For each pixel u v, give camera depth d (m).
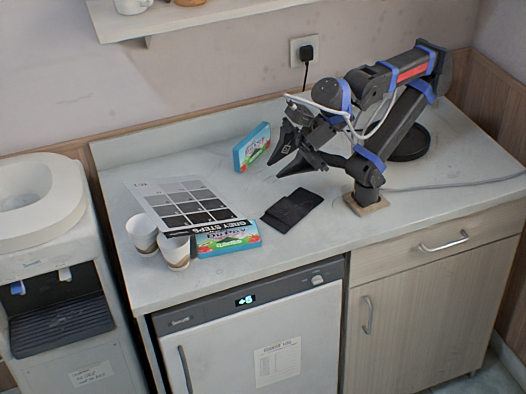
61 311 1.658
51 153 1.543
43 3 1.394
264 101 1.741
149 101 1.635
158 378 1.545
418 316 1.762
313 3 1.632
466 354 2.004
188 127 1.693
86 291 1.661
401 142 1.690
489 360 2.217
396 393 1.997
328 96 1.210
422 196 1.542
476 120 1.973
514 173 1.593
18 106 1.518
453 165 1.630
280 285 1.451
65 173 1.471
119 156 1.672
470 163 1.633
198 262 1.406
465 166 1.624
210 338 1.478
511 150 1.844
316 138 1.269
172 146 1.713
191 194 1.528
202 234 1.447
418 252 1.577
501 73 1.791
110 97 1.589
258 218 1.508
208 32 1.576
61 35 1.451
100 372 1.707
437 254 1.611
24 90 1.499
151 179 1.578
